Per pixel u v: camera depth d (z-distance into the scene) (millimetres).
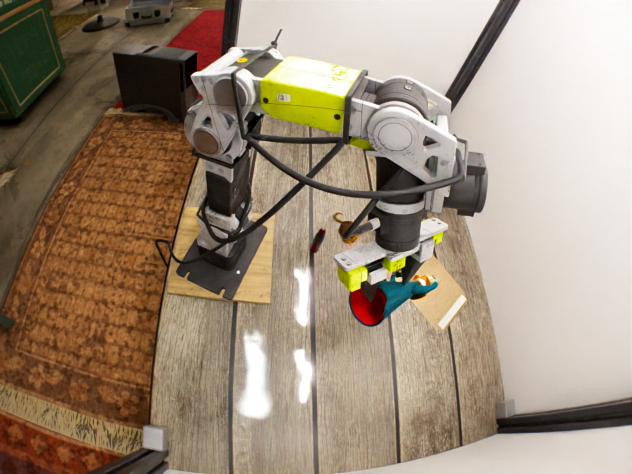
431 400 525
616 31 289
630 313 300
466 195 265
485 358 602
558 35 428
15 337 828
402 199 294
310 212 700
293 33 709
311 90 221
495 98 685
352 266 314
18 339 830
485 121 737
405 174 279
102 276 1128
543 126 524
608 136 355
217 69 237
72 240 1160
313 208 708
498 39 635
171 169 1534
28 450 617
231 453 397
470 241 786
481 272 734
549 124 505
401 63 794
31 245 1064
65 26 2359
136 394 925
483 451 396
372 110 224
